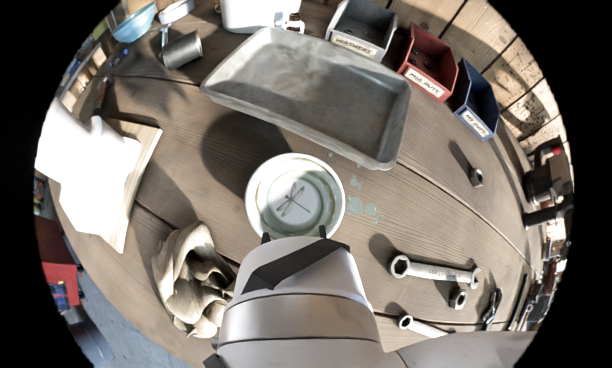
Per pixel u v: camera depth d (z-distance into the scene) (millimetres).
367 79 278
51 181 165
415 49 313
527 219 267
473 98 323
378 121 263
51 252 348
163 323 185
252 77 257
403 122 232
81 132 105
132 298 183
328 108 258
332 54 265
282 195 224
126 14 166
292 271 88
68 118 69
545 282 346
